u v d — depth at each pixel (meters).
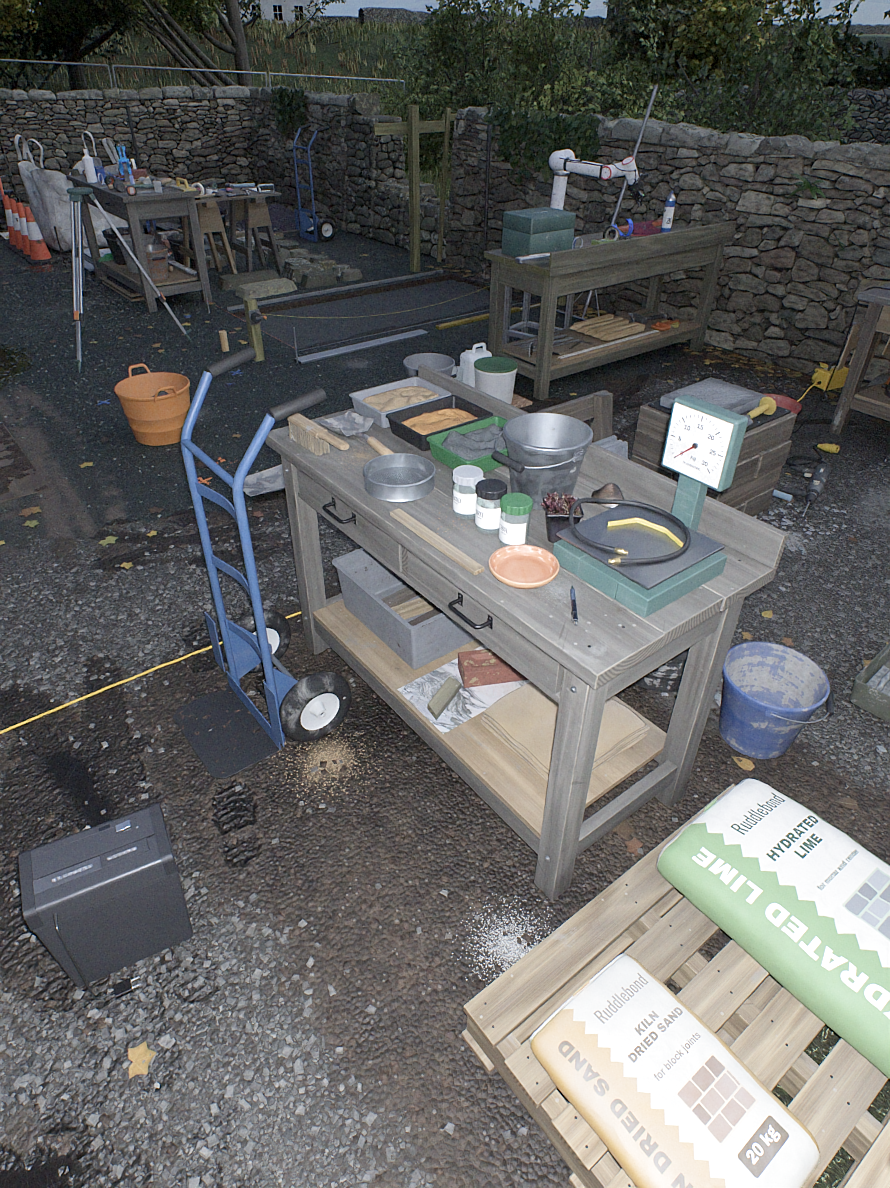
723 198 5.385
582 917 1.785
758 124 6.279
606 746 2.070
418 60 9.866
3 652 2.742
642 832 2.151
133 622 2.899
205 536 2.232
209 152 10.210
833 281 4.962
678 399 1.636
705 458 1.631
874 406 4.216
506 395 4.625
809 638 2.879
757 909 1.654
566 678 1.560
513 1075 1.514
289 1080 1.622
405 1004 1.754
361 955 1.848
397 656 2.459
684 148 5.499
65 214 7.809
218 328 5.946
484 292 7.087
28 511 3.571
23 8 14.872
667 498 1.903
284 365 5.274
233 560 3.262
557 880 1.922
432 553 1.764
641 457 3.585
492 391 4.585
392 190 8.278
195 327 5.943
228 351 5.500
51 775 2.289
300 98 9.024
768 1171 1.315
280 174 10.001
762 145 5.058
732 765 2.359
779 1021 1.598
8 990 1.768
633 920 1.780
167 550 3.319
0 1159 1.500
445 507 1.943
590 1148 1.408
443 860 2.068
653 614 1.584
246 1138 1.535
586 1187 1.450
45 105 9.253
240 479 1.835
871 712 2.549
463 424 2.231
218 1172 1.488
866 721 2.523
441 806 2.215
